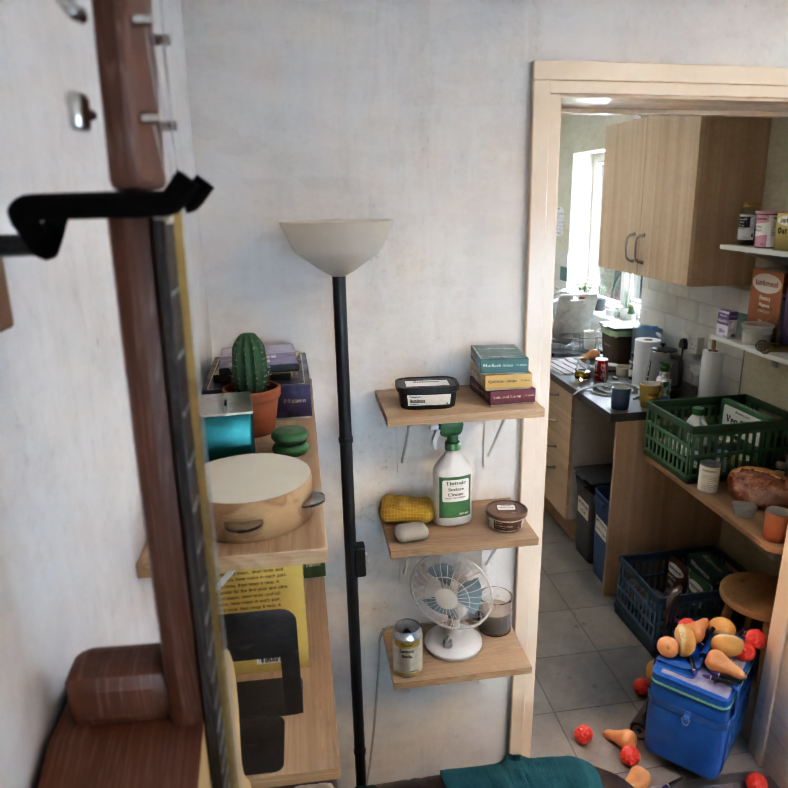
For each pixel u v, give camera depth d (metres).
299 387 1.134
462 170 1.360
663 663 2.163
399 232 1.376
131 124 0.323
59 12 0.550
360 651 1.490
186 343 0.375
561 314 3.995
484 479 1.560
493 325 1.461
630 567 2.891
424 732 1.739
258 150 1.293
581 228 4.773
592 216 4.735
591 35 1.324
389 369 1.454
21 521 0.429
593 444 3.517
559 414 3.613
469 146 1.349
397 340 1.438
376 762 1.744
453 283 1.422
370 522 1.548
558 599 3.166
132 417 0.381
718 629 2.211
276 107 1.277
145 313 0.362
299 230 1.157
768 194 2.721
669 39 1.348
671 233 2.901
